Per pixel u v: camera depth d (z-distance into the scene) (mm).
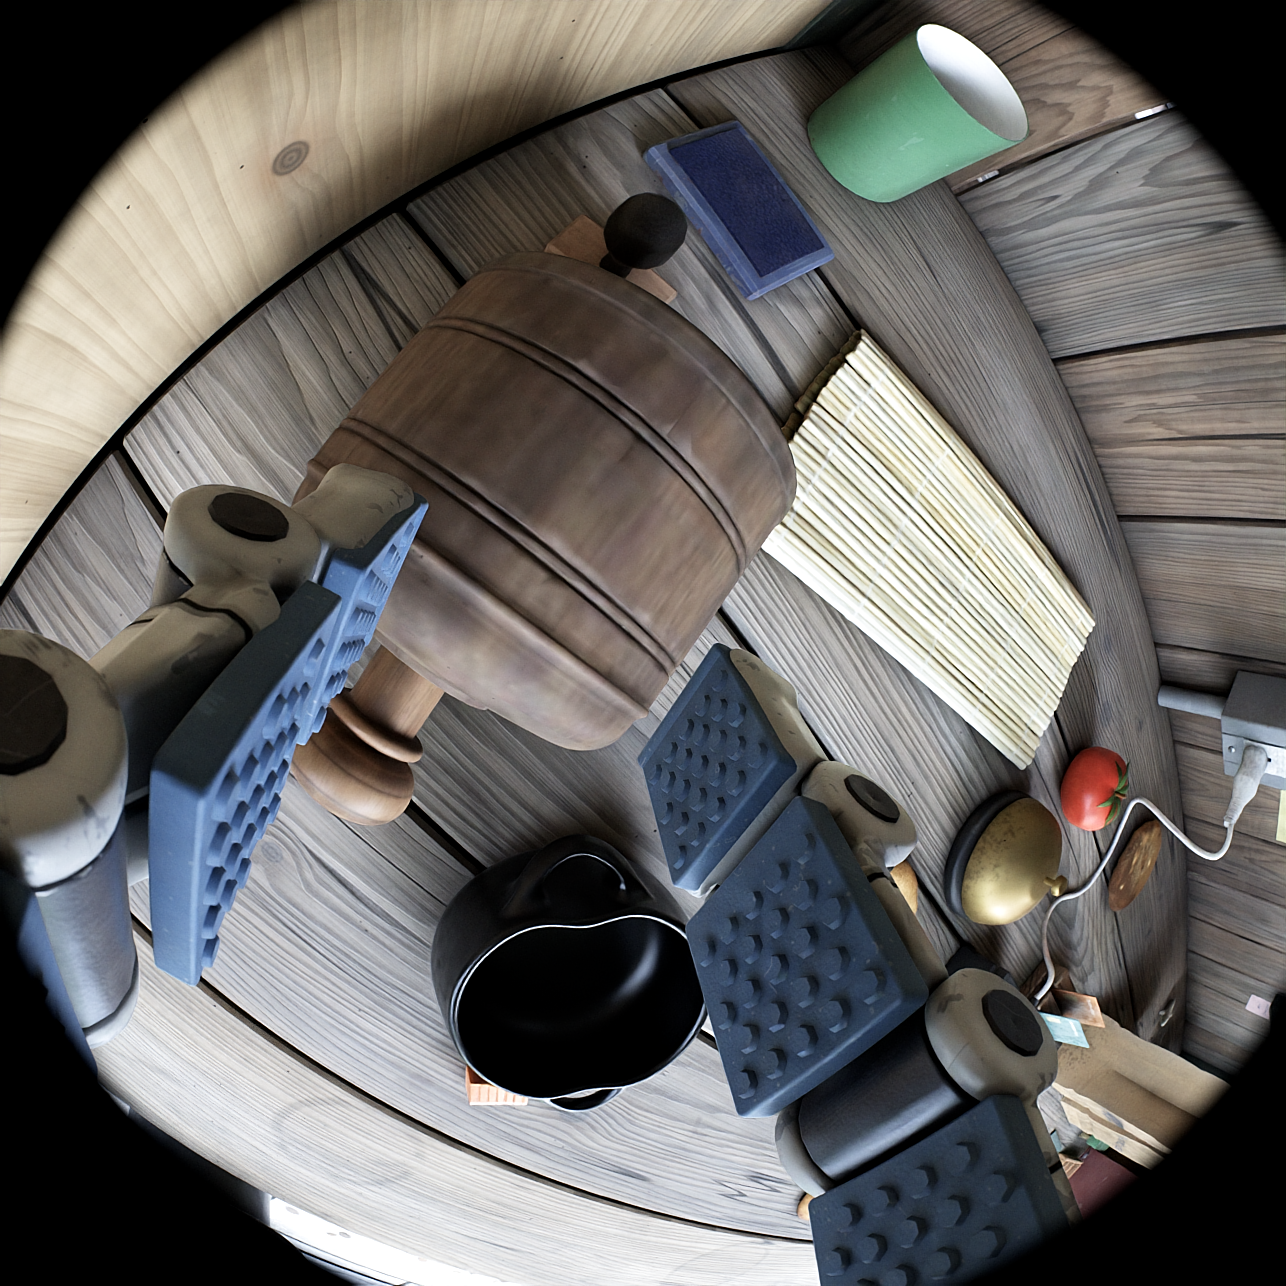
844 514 278
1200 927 575
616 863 209
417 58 117
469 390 124
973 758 339
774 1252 363
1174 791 479
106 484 170
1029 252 296
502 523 121
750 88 246
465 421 122
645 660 147
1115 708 402
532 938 245
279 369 193
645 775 95
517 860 224
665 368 129
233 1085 200
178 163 87
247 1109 202
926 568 299
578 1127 272
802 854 58
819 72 259
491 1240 260
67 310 93
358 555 55
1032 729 346
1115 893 428
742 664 87
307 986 216
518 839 246
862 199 276
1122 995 526
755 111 248
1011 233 296
